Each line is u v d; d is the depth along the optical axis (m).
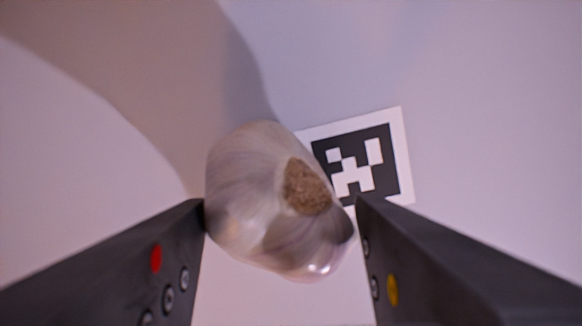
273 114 0.163
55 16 0.148
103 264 0.071
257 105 0.161
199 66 0.155
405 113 0.164
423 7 0.151
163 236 0.094
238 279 0.190
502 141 0.170
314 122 0.164
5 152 0.165
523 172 0.175
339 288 0.193
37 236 0.178
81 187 0.171
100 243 0.086
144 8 0.148
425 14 0.151
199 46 0.153
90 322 0.059
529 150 0.172
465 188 0.177
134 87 0.157
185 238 0.114
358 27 0.152
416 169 0.173
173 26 0.150
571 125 0.168
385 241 0.103
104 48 0.152
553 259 0.191
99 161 0.167
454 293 0.061
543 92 0.163
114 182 0.171
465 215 0.181
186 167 0.169
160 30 0.150
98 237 0.180
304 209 0.127
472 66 0.159
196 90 0.158
